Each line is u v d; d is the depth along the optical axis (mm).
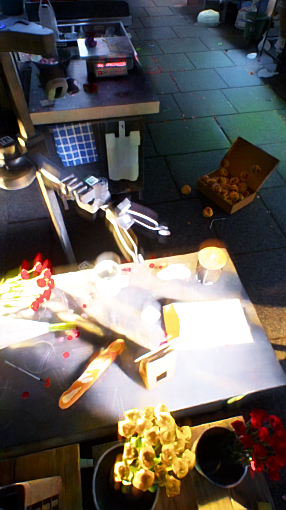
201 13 5087
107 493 805
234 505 1042
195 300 990
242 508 1037
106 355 852
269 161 2242
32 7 2614
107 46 1827
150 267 1070
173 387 822
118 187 2242
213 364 861
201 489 1069
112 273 1009
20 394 810
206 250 972
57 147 1819
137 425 589
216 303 971
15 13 2809
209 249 975
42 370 850
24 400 801
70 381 831
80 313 960
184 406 793
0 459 1205
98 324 937
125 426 579
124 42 1870
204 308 939
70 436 1251
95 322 941
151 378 749
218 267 931
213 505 1042
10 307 961
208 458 1018
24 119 955
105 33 2468
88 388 820
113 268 978
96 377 820
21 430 758
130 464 636
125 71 1811
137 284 1028
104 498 748
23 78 3790
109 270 997
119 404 796
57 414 781
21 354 878
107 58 1792
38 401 800
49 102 1615
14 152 956
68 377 838
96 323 939
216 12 5121
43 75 805
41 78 834
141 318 950
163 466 542
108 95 1690
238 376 841
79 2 2650
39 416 778
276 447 738
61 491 684
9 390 816
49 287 1020
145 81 1805
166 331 923
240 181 2388
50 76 797
